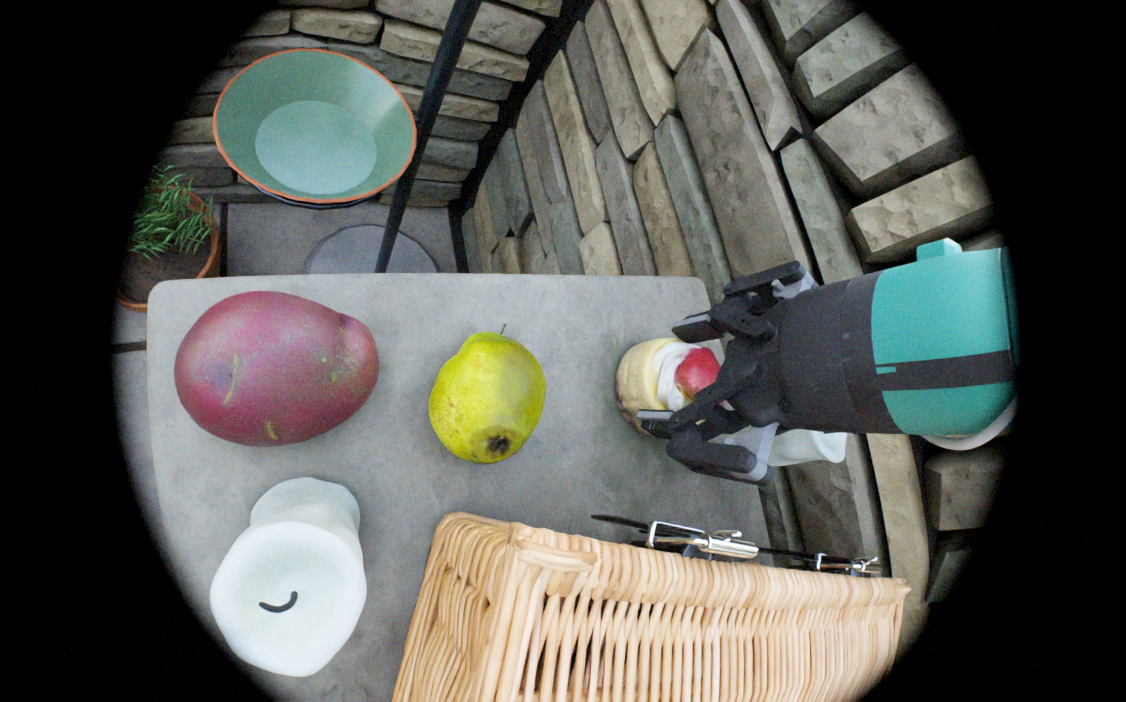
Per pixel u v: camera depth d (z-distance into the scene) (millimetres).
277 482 192
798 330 175
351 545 122
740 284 269
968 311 115
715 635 150
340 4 503
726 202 420
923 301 130
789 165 363
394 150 435
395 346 241
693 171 459
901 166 288
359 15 539
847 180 337
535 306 300
